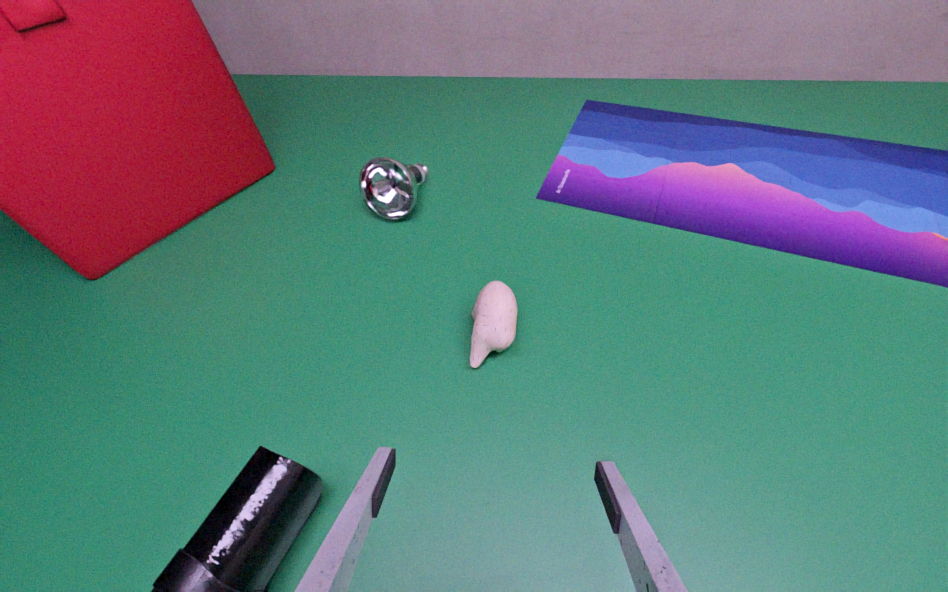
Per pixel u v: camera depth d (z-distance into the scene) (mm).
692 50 881
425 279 486
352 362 423
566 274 477
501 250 507
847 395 372
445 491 343
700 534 313
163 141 502
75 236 478
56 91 412
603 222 526
